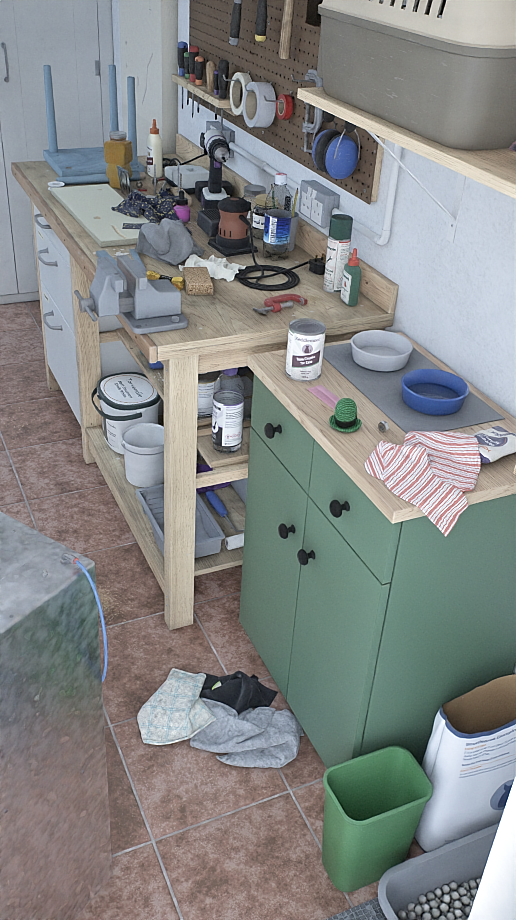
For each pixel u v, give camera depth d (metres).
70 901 1.665
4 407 3.327
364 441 1.618
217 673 2.257
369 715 1.748
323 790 1.982
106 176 2.831
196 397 2.006
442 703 1.839
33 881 1.519
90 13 3.614
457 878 1.788
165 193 2.652
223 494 2.669
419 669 1.735
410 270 1.996
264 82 2.393
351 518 1.608
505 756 1.740
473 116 1.254
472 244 1.778
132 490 2.661
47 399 3.397
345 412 1.620
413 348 1.961
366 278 2.138
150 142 2.870
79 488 2.911
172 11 2.983
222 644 2.345
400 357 1.833
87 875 1.687
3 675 1.239
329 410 1.709
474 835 1.778
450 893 1.759
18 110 3.692
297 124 2.307
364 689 1.695
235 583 2.554
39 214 2.873
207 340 1.905
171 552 2.228
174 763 2.020
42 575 1.299
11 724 1.298
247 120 2.440
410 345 1.878
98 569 2.573
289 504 1.862
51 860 1.547
